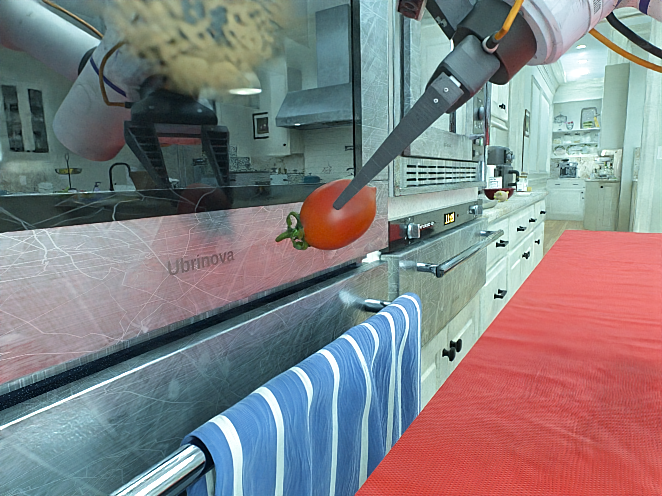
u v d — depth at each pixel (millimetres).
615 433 315
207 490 323
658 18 318
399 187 752
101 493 292
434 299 936
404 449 303
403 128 313
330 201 350
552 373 412
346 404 431
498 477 273
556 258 965
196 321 404
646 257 949
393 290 765
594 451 295
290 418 350
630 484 263
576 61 7690
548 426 326
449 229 1096
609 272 818
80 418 277
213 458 281
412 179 1344
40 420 256
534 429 323
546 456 292
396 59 709
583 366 425
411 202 894
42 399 269
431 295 916
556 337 502
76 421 275
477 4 331
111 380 294
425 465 286
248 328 410
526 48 324
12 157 312
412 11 372
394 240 772
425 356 966
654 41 3761
